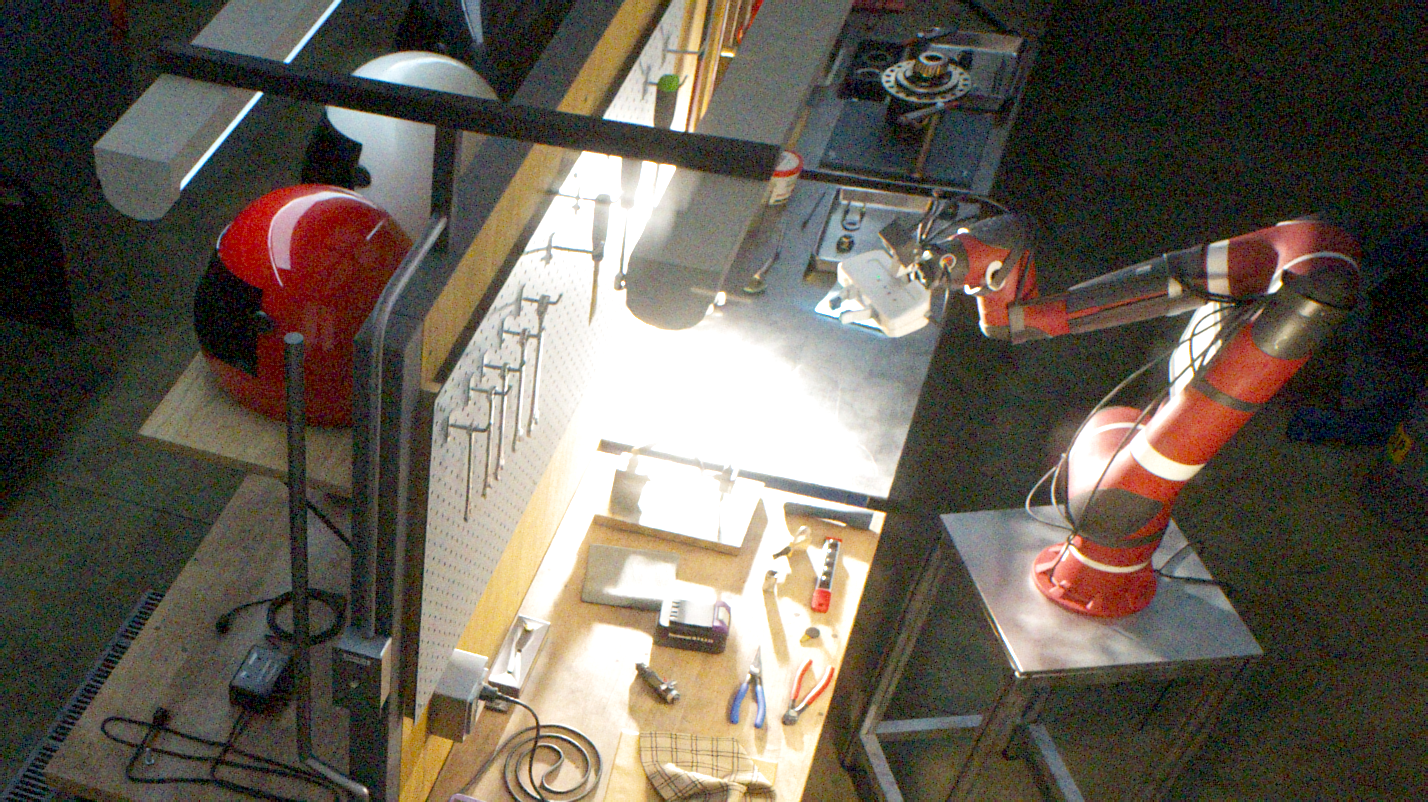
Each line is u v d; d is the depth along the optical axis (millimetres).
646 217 2832
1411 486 4133
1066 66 5837
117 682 2719
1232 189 5277
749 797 2519
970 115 3854
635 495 2974
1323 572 4123
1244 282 2482
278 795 2544
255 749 2611
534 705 2665
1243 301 2442
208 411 2039
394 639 1989
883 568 4183
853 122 3860
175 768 2586
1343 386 4499
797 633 2764
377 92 1650
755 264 3514
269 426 2016
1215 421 2467
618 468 2947
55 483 4490
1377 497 4224
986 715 3011
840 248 3536
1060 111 5644
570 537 2945
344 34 6213
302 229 1866
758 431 3136
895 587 4135
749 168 1558
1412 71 5675
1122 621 2946
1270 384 2414
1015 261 2605
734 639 2758
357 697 2011
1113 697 3863
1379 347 4582
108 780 2571
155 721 2631
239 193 5491
